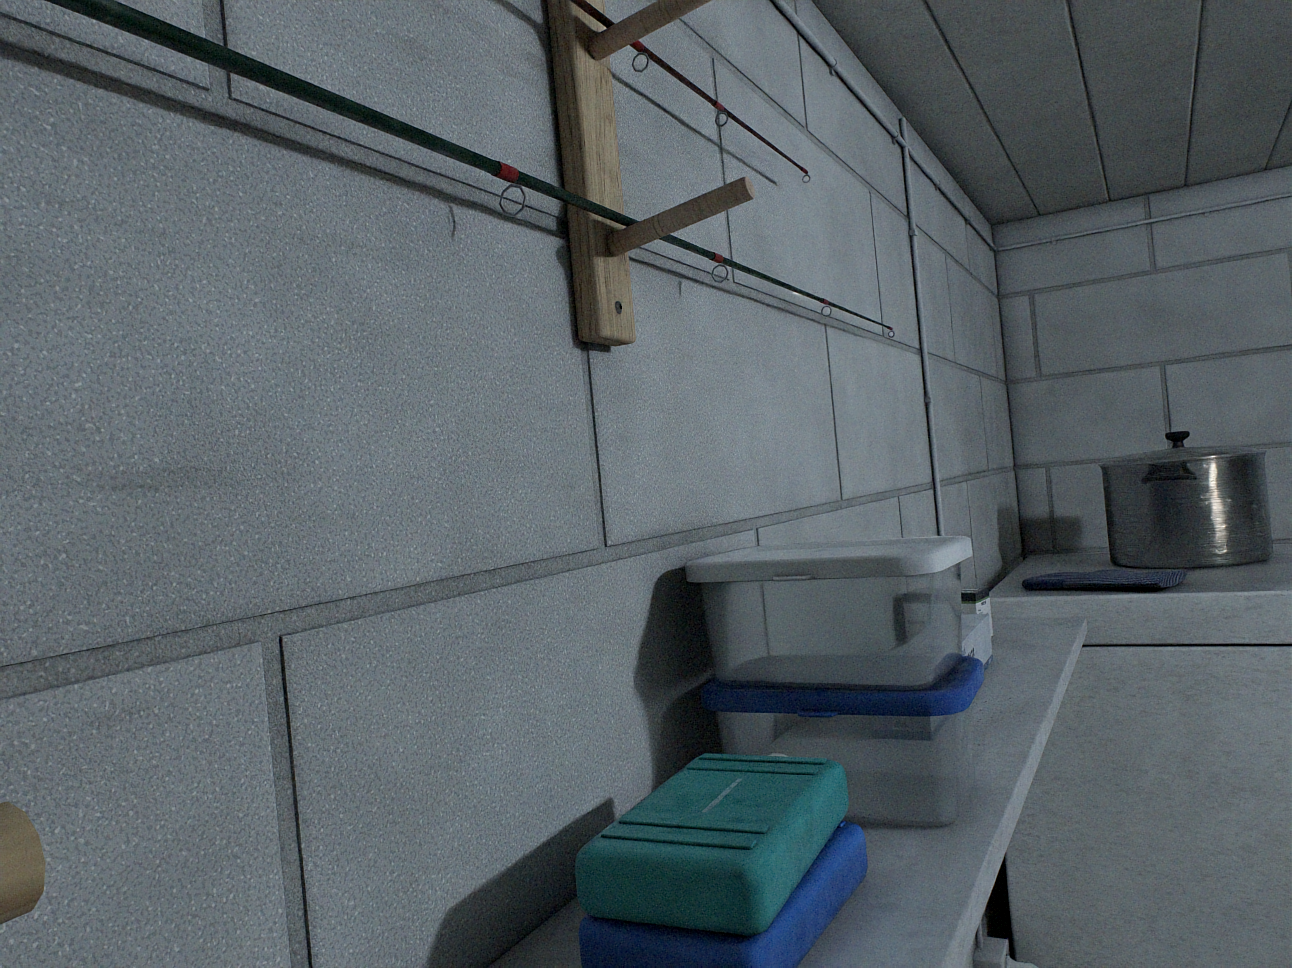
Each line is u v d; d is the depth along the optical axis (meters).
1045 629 1.169
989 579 1.823
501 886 0.472
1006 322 2.235
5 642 0.282
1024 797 0.654
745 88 0.869
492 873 0.467
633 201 0.657
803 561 0.588
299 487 0.383
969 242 1.931
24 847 0.178
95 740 0.303
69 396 0.305
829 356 1.031
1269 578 1.401
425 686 0.437
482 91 0.514
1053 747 1.429
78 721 0.299
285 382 0.381
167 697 0.325
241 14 0.377
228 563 0.351
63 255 0.307
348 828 0.390
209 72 0.365
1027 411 2.221
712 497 0.731
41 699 0.290
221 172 0.362
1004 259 2.231
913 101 1.422
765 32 0.931
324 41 0.415
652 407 0.656
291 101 0.396
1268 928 1.309
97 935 0.298
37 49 0.308
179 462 0.337
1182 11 1.204
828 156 1.089
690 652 0.676
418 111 0.466
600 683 0.568
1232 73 1.429
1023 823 1.453
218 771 0.340
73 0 0.281
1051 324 2.189
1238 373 2.021
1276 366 1.989
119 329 0.321
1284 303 1.978
